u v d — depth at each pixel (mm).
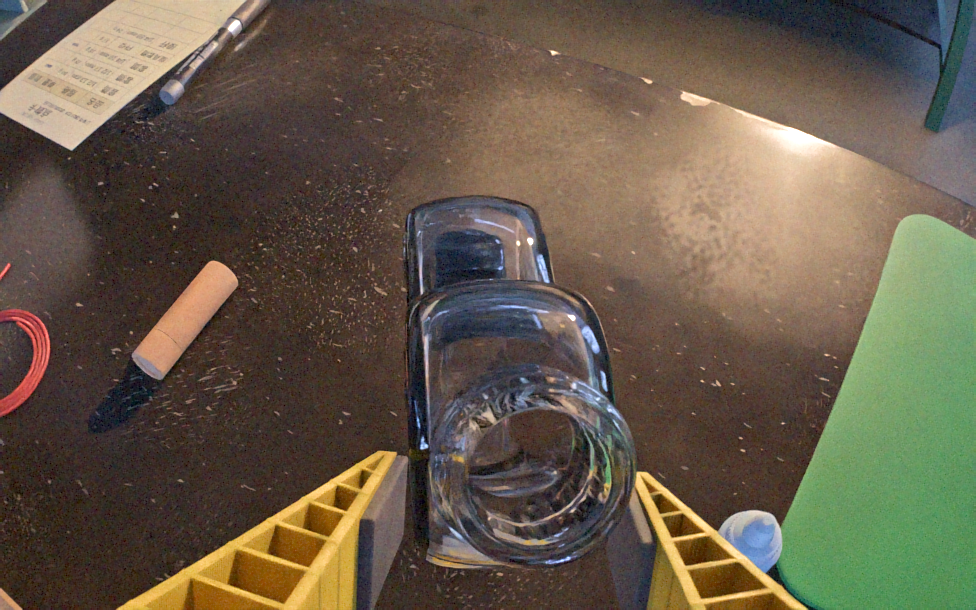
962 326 415
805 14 2043
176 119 547
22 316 438
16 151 539
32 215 494
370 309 439
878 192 488
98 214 491
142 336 431
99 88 578
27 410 401
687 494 367
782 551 342
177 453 386
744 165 503
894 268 443
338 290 447
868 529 345
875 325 418
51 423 396
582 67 568
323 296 445
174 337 408
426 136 524
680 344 420
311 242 470
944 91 1641
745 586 89
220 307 442
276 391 408
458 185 495
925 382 393
